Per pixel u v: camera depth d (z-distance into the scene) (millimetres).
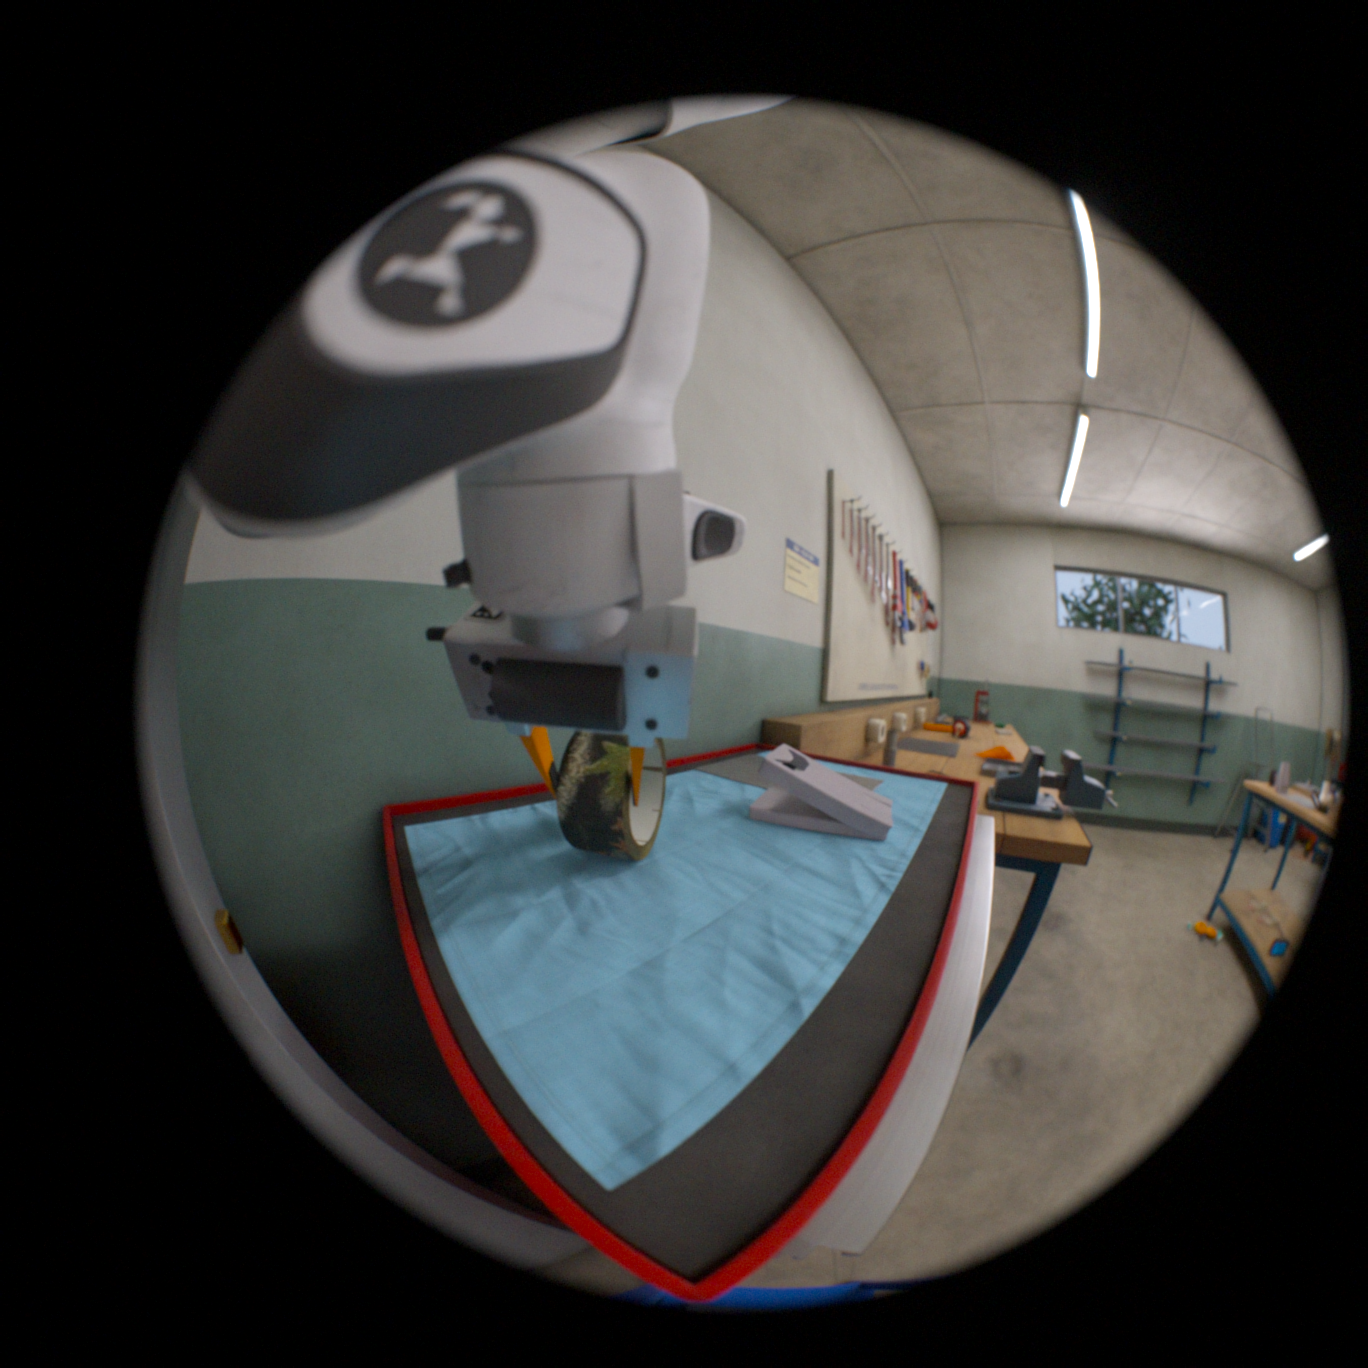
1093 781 538
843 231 495
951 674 3159
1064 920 1202
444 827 270
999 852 539
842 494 1033
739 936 199
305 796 179
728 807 427
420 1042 222
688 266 58
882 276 692
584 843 252
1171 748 1756
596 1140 58
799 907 233
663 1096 85
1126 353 414
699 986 154
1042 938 1130
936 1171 268
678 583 135
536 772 416
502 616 154
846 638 1118
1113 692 2178
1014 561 2692
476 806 334
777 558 802
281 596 144
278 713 155
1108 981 691
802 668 941
